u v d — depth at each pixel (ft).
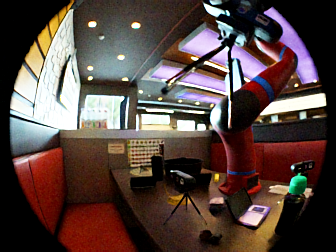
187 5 5.349
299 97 15.810
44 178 1.393
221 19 0.390
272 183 1.727
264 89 1.184
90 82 15.170
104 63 11.297
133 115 18.207
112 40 8.149
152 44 9.275
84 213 2.399
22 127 0.994
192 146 4.821
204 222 1.103
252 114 1.228
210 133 5.188
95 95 16.150
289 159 2.434
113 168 3.602
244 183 1.649
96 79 14.593
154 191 2.037
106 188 3.445
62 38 4.552
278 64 1.184
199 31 6.672
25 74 1.226
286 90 16.628
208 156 5.131
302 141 2.198
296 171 0.885
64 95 6.721
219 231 0.912
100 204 3.050
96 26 6.264
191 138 4.822
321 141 1.651
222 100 1.398
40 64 1.728
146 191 2.029
